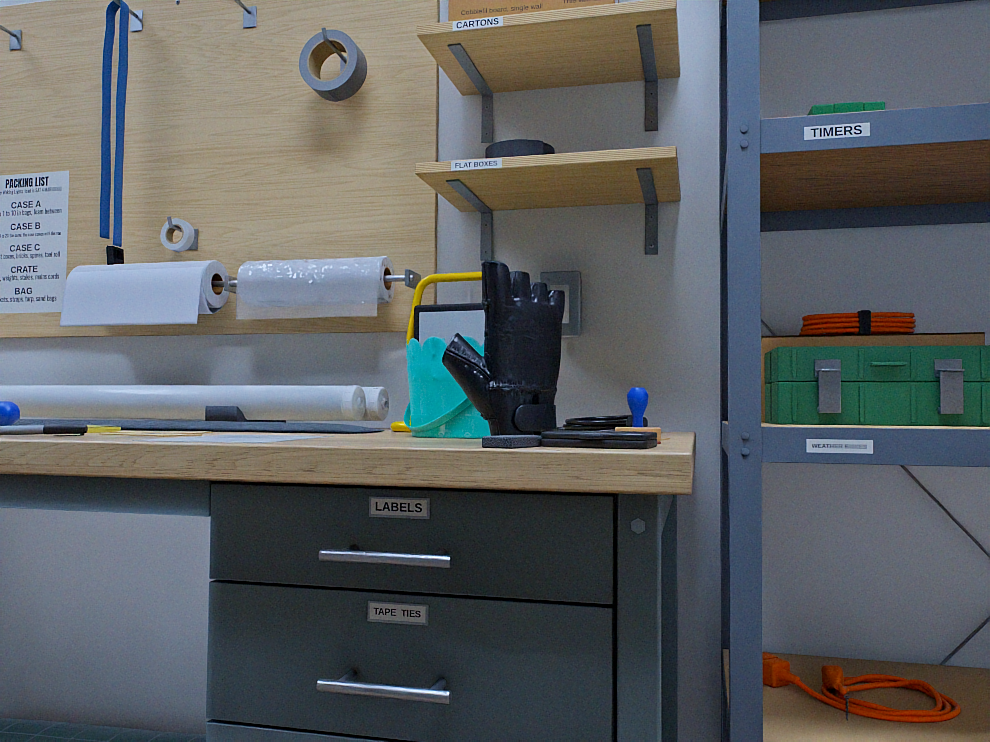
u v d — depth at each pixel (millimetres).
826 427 943
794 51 1417
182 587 1656
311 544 871
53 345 1752
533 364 916
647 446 785
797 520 1386
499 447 785
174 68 1688
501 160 1262
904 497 1348
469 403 1018
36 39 1772
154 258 1681
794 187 1240
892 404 1031
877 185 1226
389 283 1516
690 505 1428
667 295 1451
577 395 1482
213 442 865
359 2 1595
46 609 1730
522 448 786
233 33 1658
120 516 1696
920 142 931
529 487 765
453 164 1280
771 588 1391
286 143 1620
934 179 1192
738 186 974
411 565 801
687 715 1415
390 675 845
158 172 1687
